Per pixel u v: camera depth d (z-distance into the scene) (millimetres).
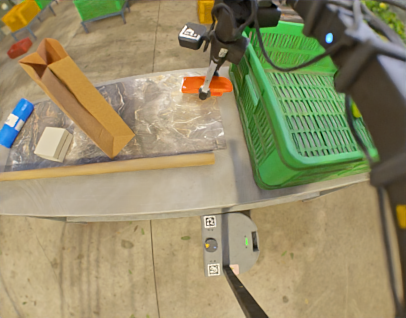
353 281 882
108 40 1860
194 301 899
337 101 508
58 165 438
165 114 494
